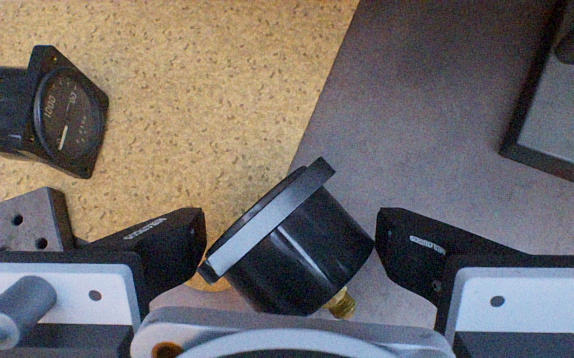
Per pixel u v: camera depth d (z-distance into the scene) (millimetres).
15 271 81
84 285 81
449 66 249
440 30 255
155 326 62
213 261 129
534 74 233
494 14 254
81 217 246
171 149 250
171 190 244
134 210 244
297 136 245
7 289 76
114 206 245
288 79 254
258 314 65
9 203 234
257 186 240
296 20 262
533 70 237
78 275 80
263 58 258
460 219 228
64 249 228
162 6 274
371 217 233
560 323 78
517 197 228
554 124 215
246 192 240
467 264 80
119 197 246
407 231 125
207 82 258
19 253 89
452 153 237
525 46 247
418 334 63
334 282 131
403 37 256
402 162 238
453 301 81
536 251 221
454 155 236
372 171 239
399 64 252
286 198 130
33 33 278
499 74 245
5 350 78
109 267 82
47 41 276
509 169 232
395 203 233
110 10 277
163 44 267
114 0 278
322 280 131
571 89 218
